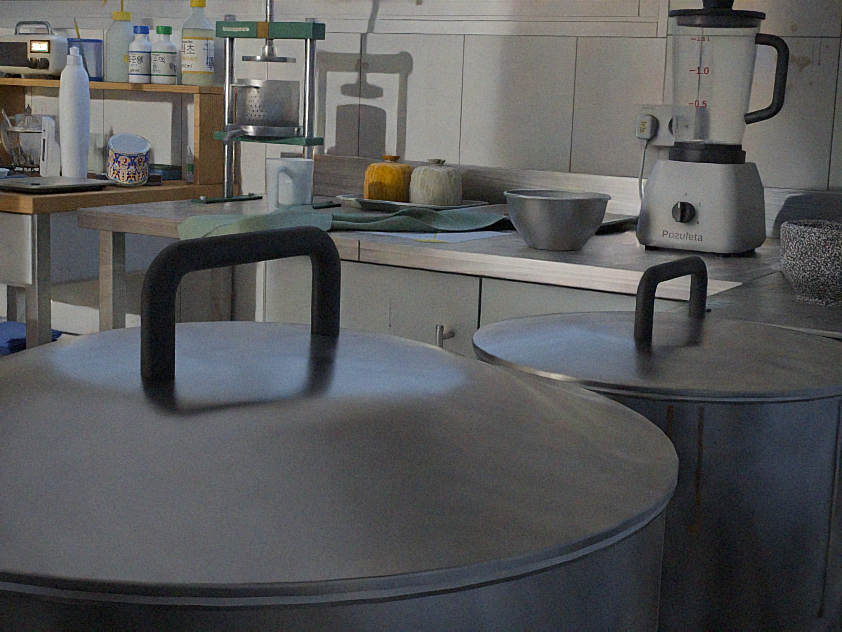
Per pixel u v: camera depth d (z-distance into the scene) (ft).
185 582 0.961
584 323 2.470
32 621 0.986
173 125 10.155
